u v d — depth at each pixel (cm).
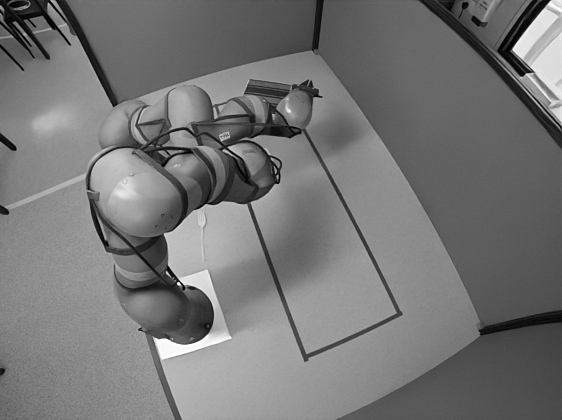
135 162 51.7
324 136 157.3
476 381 69.9
